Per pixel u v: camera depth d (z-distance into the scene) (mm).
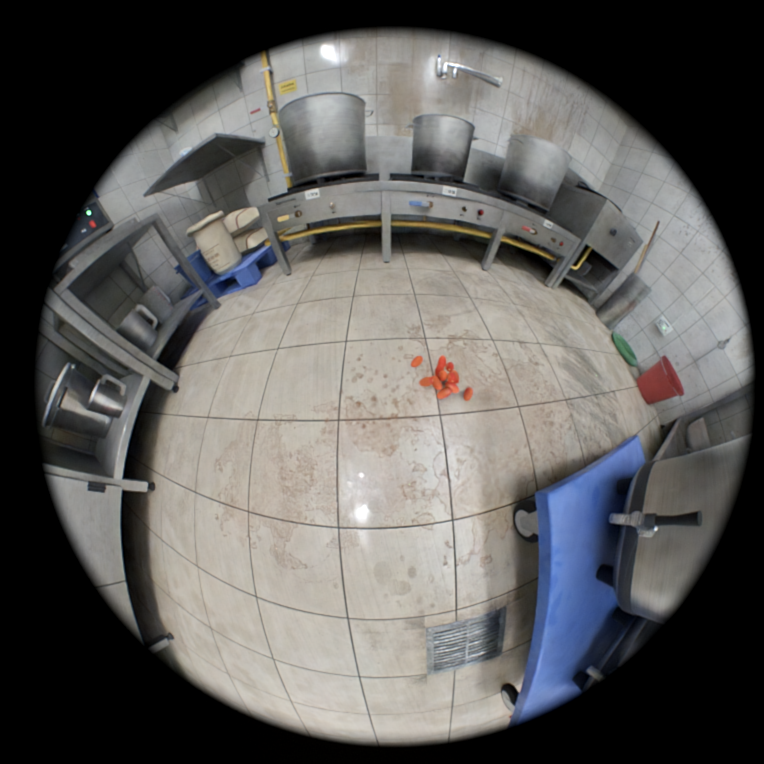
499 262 881
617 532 103
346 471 333
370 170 593
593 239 399
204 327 569
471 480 325
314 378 434
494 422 387
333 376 438
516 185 412
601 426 366
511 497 300
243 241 621
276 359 463
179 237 398
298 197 388
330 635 133
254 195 553
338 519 285
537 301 679
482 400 414
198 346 507
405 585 217
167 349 516
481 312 581
